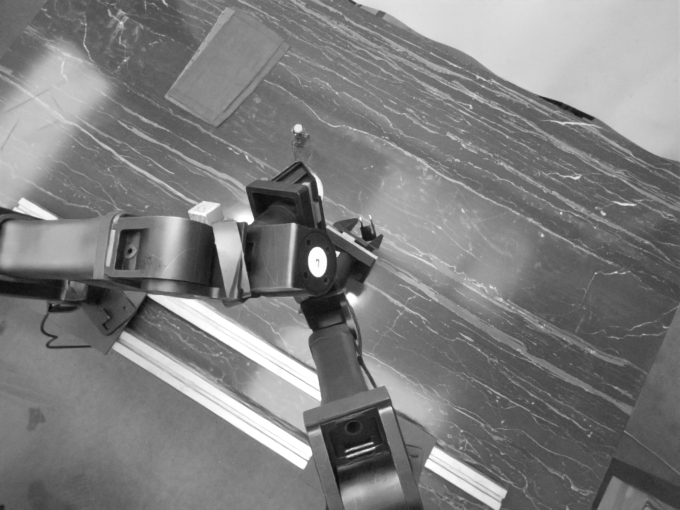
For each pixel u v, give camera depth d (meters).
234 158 0.951
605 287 0.894
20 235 0.400
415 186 0.937
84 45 1.005
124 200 0.933
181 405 1.564
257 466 1.524
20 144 0.959
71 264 0.372
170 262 0.336
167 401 1.567
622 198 0.930
